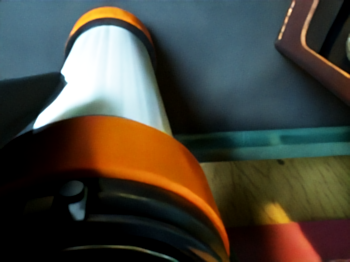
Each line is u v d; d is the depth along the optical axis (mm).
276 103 225
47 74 54
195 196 51
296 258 214
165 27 187
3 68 186
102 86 83
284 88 220
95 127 55
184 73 203
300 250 219
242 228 233
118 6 178
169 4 181
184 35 191
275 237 228
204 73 205
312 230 235
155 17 183
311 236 230
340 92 142
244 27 194
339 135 241
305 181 298
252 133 236
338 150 236
